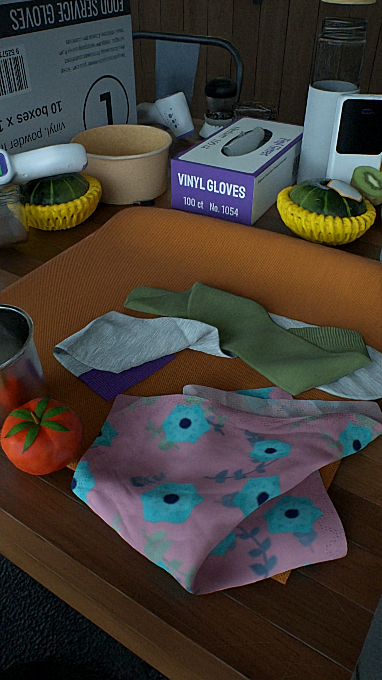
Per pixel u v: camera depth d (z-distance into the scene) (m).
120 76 0.825
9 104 0.667
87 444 0.403
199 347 0.486
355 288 0.552
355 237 0.634
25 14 0.641
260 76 2.534
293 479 0.350
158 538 0.321
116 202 0.751
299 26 2.315
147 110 0.984
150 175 0.739
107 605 0.347
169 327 0.486
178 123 0.946
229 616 0.306
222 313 0.524
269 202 0.739
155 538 0.322
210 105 0.948
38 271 0.603
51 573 0.380
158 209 0.678
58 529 0.350
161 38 1.300
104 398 0.442
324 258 0.573
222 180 0.682
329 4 2.203
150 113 0.981
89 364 0.472
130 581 0.322
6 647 0.972
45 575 0.393
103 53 0.776
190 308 0.525
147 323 0.510
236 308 0.529
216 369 0.473
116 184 0.731
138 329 0.504
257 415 0.422
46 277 0.592
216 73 2.648
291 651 0.291
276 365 0.457
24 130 0.701
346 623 0.303
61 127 0.756
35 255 0.638
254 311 0.526
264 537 0.332
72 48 0.723
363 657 0.972
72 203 0.644
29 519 0.355
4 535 0.395
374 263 0.565
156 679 0.932
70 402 0.439
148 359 0.469
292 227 0.644
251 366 0.459
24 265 0.619
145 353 0.467
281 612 0.308
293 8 2.288
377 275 0.553
